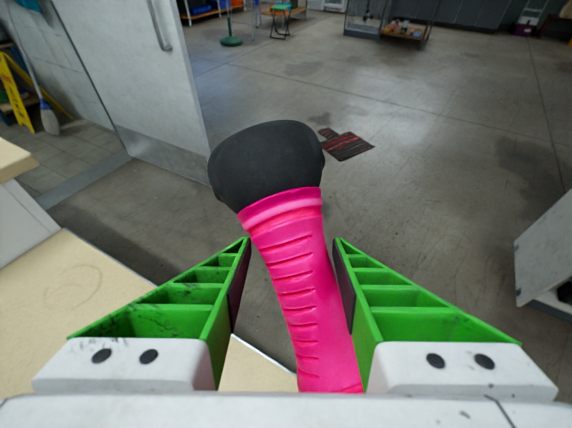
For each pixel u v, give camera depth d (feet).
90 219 5.777
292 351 4.068
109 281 1.502
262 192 0.375
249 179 0.370
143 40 4.492
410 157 7.689
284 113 9.340
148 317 0.293
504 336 0.249
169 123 5.630
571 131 8.974
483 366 0.219
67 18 4.980
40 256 1.603
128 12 4.260
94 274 1.530
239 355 1.259
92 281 1.499
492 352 0.233
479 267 5.187
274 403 0.170
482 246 5.541
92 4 4.489
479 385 0.207
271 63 12.794
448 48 15.240
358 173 7.117
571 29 17.036
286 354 4.037
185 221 5.806
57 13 5.283
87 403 0.171
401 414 0.164
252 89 10.667
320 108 9.673
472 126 9.039
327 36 16.339
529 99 10.678
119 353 0.231
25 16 6.650
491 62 13.723
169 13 3.936
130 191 6.415
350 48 14.768
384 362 0.228
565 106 10.313
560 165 7.604
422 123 9.095
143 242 5.394
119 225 5.683
